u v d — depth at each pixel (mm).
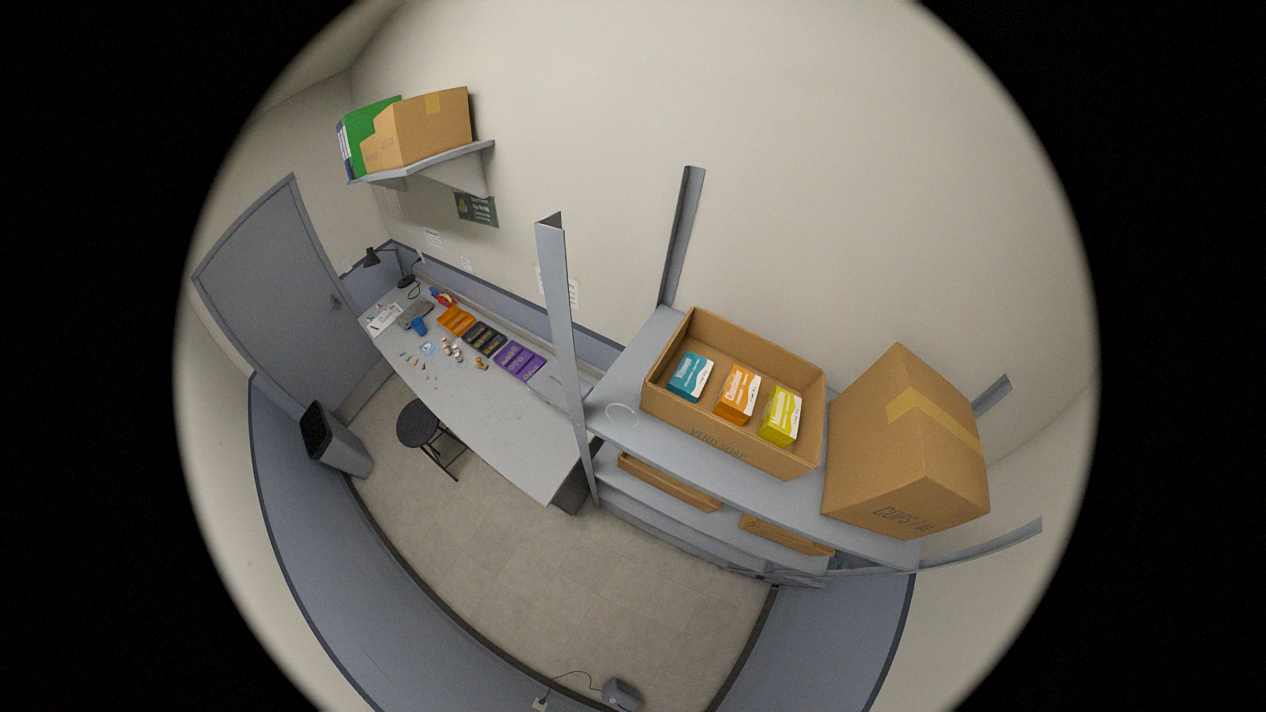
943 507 229
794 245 451
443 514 1427
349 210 970
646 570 1428
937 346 370
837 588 845
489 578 1247
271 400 741
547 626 1126
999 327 219
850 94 186
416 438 1148
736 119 327
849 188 312
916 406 287
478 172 636
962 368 341
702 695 867
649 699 853
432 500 1463
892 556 350
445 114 401
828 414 572
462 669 581
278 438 657
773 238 466
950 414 288
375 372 1783
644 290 742
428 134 405
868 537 387
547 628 1118
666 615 1250
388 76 341
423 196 881
